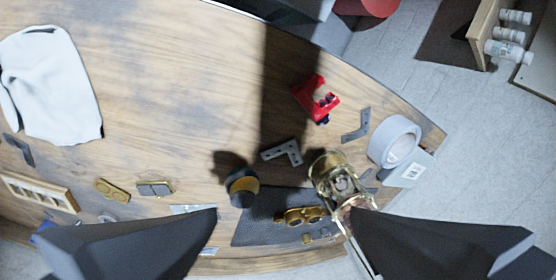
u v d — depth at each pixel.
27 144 0.122
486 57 0.314
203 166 0.251
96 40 0.114
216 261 0.473
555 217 0.135
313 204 0.397
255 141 0.251
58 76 0.109
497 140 0.311
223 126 0.222
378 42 0.813
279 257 0.575
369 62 0.863
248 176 0.239
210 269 0.442
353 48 1.004
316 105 0.216
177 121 0.199
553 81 0.162
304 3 0.192
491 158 0.321
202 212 0.079
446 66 0.479
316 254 0.640
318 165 0.296
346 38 1.044
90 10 0.095
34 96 0.098
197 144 0.226
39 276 0.149
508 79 0.284
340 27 0.990
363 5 0.615
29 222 0.188
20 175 0.131
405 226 0.051
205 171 0.258
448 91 0.471
